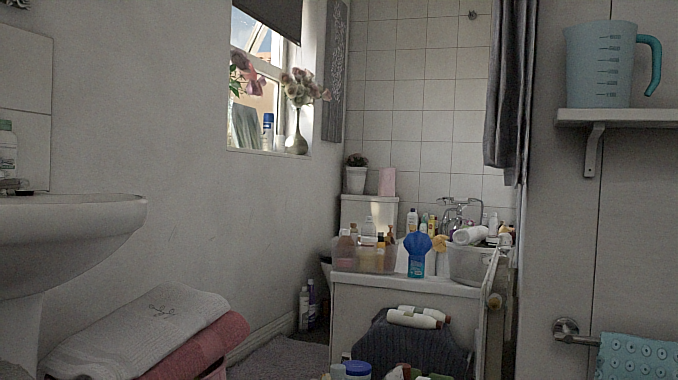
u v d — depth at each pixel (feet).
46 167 4.329
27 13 4.108
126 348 3.670
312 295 9.722
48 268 2.880
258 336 8.176
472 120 10.803
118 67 5.079
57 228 2.696
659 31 2.641
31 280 2.901
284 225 8.954
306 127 9.979
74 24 4.548
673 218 2.641
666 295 2.659
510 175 3.083
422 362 5.550
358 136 11.638
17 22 4.031
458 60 10.869
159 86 5.672
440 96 11.011
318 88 9.437
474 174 10.819
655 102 2.655
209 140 6.648
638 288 2.702
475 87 10.767
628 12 2.686
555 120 2.615
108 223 2.974
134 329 3.942
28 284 2.932
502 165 3.047
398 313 5.802
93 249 3.040
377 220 10.927
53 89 4.383
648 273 2.684
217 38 6.688
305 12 9.930
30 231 2.599
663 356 2.466
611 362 2.532
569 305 2.815
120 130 5.154
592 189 2.764
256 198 7.937
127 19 5.155
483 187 10.762
